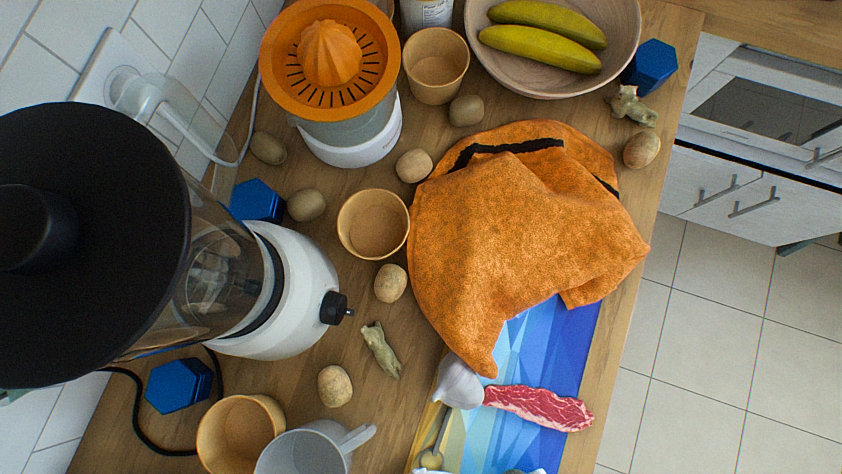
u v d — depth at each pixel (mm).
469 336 528
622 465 1369
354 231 606
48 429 503
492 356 546
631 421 1395
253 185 577
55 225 212
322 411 565
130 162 234
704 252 1502
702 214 1343
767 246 1502
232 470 512
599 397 563
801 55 690
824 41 662
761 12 673
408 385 570
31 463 495
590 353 575
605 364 572
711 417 1394
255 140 594
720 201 1232
